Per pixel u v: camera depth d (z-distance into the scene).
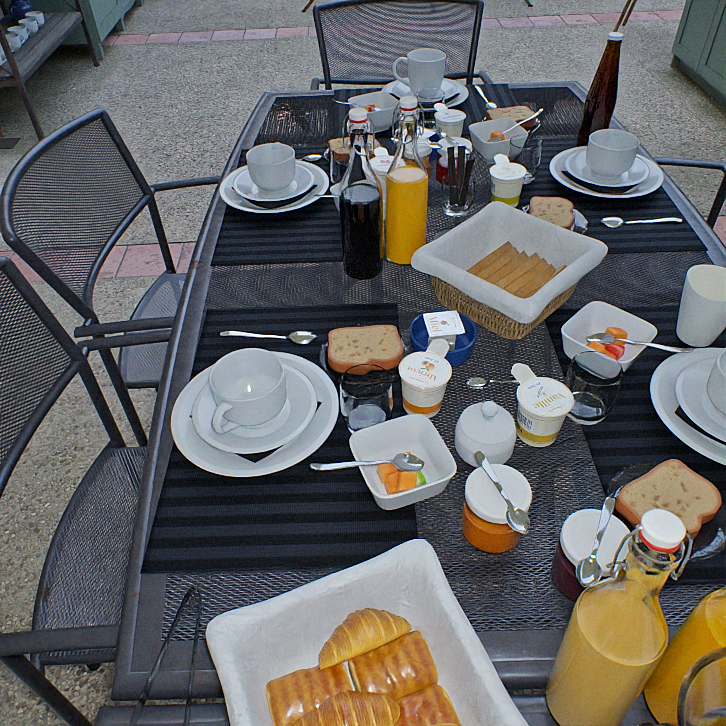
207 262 1.100
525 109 1.451
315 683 0.559
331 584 0.568
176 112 3.440
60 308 2.221
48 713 1.270
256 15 4.707
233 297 1.027
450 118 1.346
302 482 0.758
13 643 0.726
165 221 2.624
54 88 3.751
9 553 1.532
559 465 0.790
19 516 1.607
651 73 3.651
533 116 1.314
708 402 0.809
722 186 1.518
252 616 0.549
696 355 0.866
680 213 1.168
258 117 1.541
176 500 0.745
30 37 3.467
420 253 0.939
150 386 1.340
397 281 1.046
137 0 4.942
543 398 0.758
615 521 0.623
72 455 1.745
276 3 4.923
